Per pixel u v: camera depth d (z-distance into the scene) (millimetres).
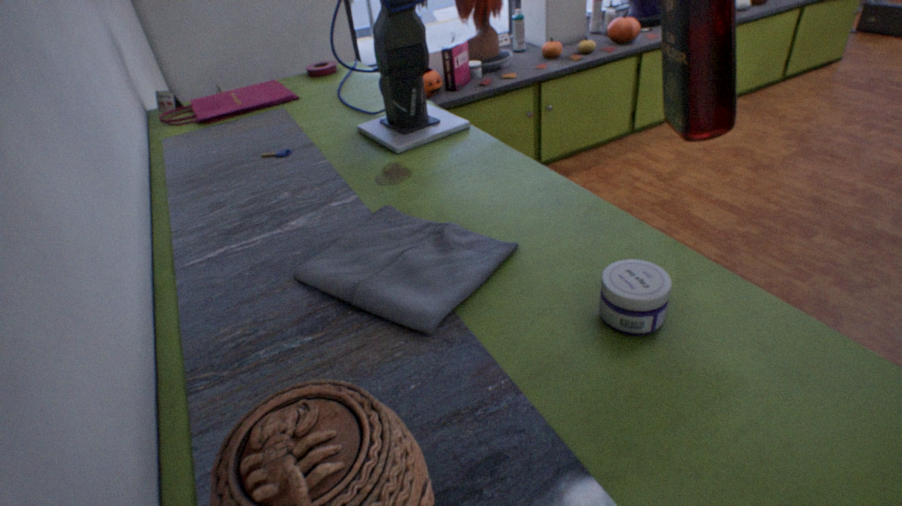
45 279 334
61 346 319
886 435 351
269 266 608
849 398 378
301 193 758
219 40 2343
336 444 274
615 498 337
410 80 844
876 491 322
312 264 571
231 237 675
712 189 2327
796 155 2496
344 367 460
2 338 259
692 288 495
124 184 673
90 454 303
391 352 468
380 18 785
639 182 2454
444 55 2255
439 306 486
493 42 2521
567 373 427
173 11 2211
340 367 460
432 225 622
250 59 2440
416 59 832
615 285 443
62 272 365
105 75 851
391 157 833
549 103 2512
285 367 468
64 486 263
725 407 384
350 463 265
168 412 442
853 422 362
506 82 2359
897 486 323
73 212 437
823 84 3194
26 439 246
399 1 751
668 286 435
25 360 272
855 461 339
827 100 2989
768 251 1920
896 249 1848
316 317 521
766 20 2944
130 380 415
